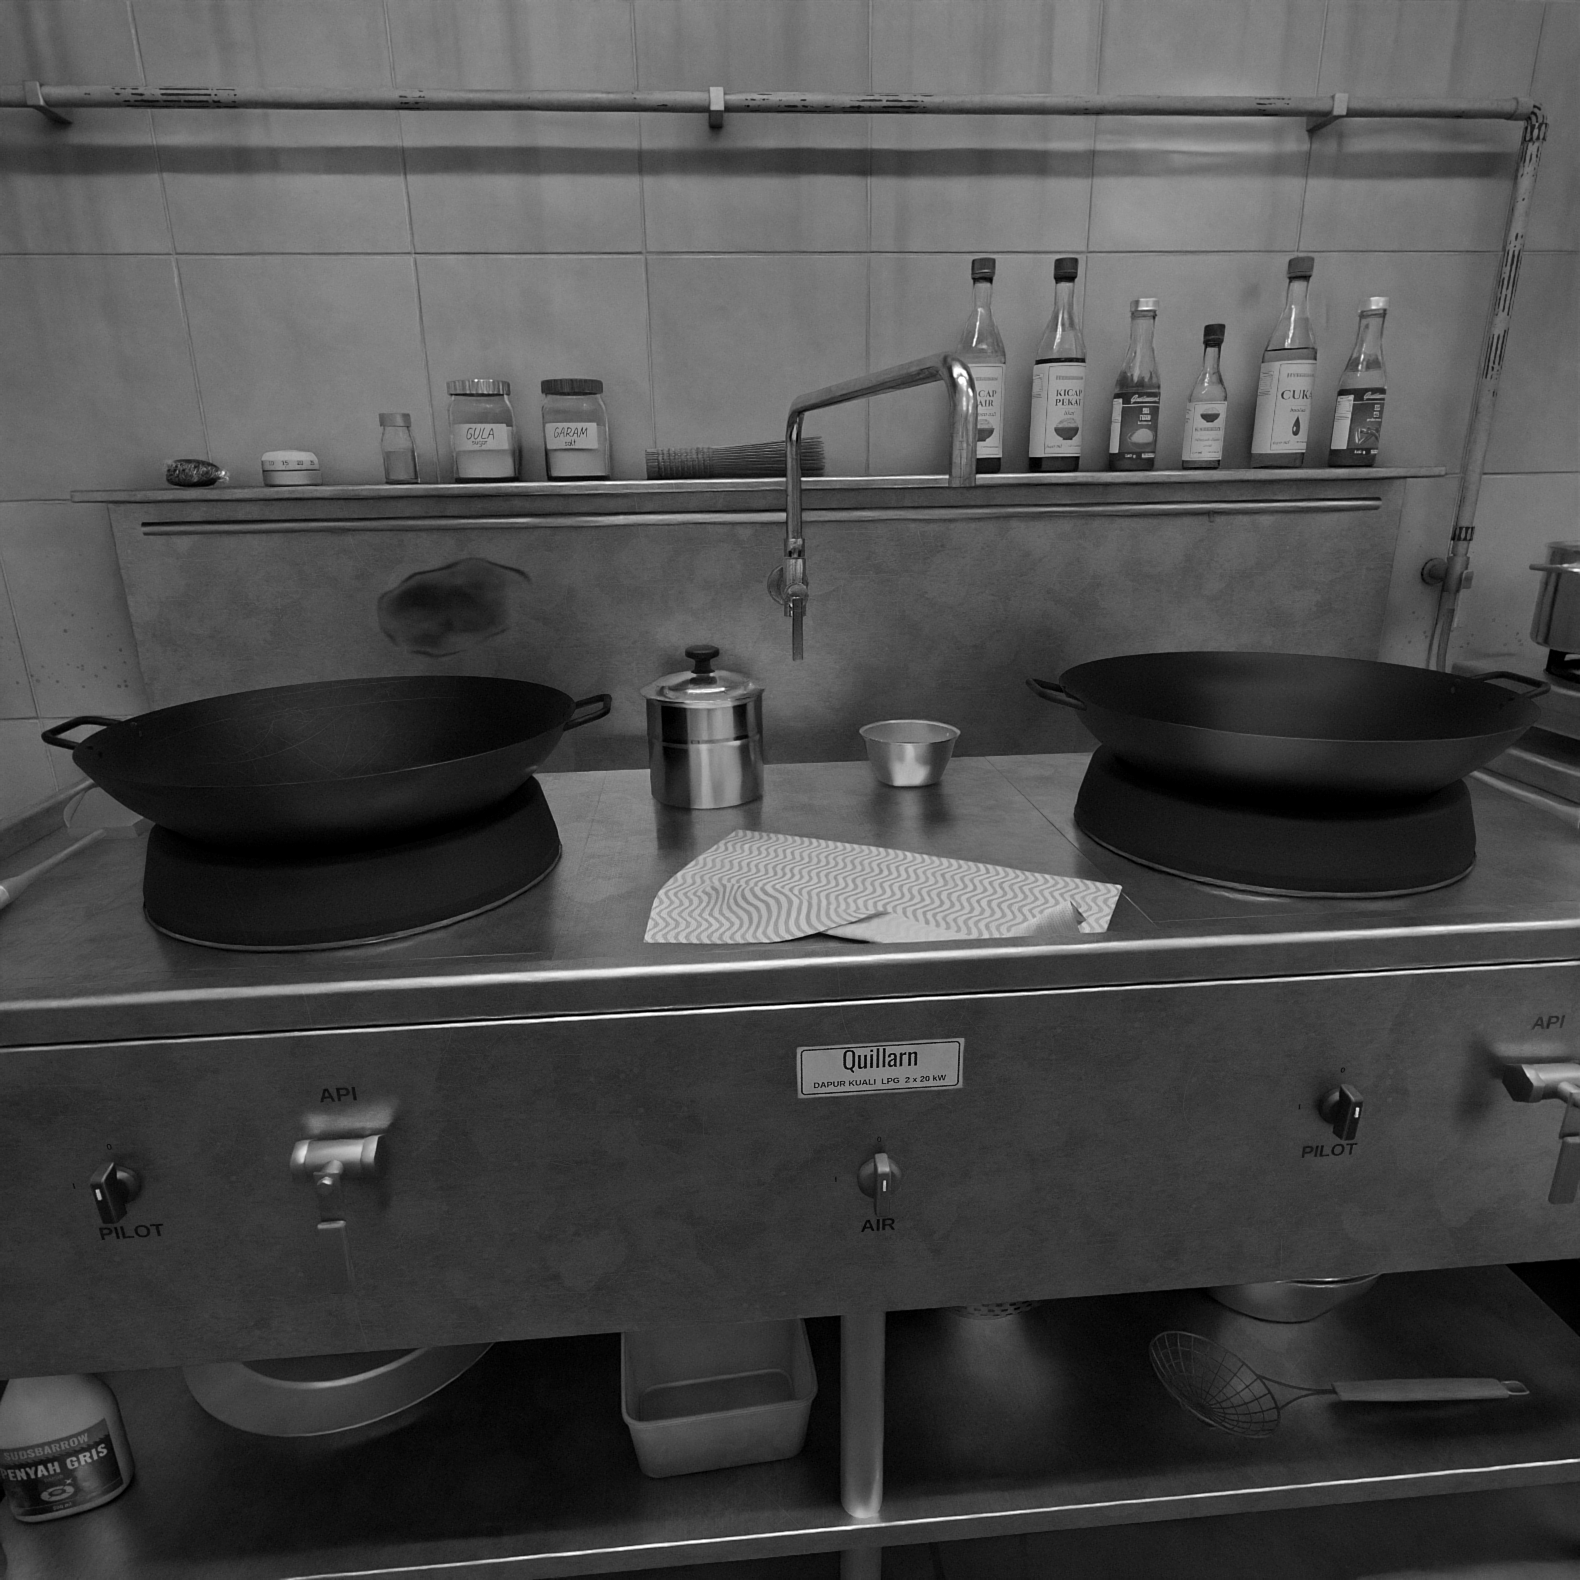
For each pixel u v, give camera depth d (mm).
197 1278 802
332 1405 1115
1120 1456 1062
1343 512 1478
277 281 1327
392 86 1274
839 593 1455
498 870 951
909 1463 1059
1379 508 1481
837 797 1254
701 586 1436
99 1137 758
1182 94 1346
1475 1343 1190
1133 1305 1253
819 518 1400
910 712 1516
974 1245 853
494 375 1381
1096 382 1447
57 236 1292
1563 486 1546
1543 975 818
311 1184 784
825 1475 1047
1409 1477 1036
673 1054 776
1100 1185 845
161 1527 1007
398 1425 1111
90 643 1443
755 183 1337
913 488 1420
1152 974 788
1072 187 1369
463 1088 770
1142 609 1498
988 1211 844
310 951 870
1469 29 1350
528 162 1309
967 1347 1197
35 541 1398
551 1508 1019
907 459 1457
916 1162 823
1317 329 1449
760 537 1423
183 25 1237
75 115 1256
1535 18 1353
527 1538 991
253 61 1254
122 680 1462
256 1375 1140
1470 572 1492
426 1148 783
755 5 1278
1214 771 948
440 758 1173
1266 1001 804
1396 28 1343
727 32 1284
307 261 1323
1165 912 916
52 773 1495
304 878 862
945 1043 791
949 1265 857
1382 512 1483
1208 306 1428
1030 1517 1009
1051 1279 871
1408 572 1567
